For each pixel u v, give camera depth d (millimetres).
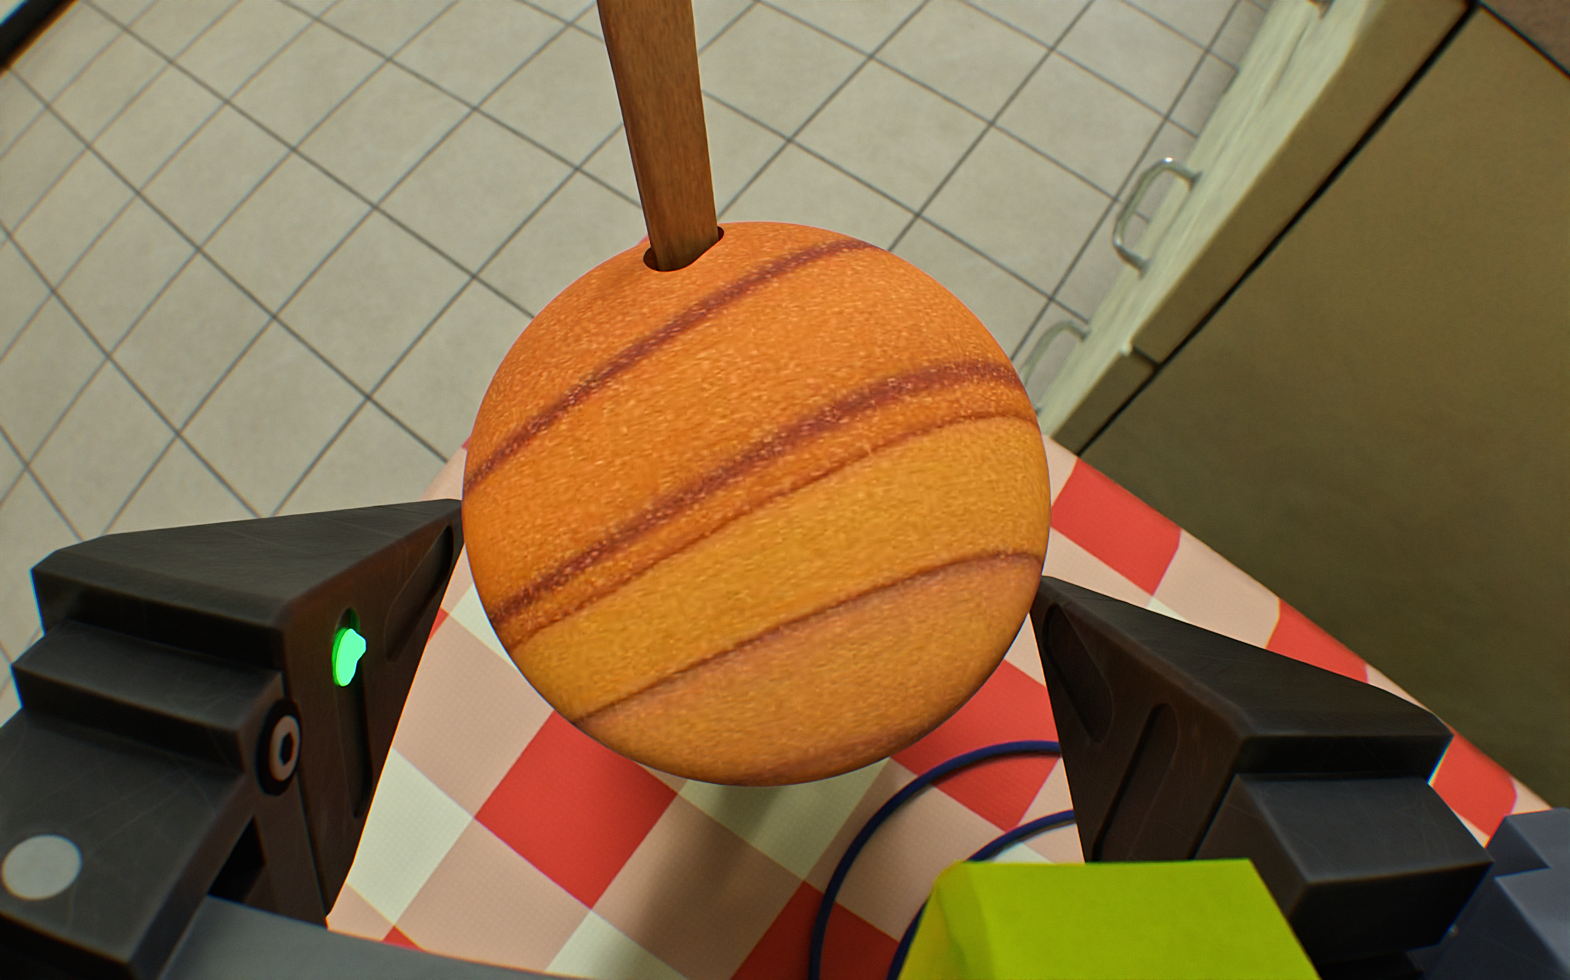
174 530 77
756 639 101
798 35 1250
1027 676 215
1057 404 635
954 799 205
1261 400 372
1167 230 606
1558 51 166
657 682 101
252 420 1019
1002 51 1263
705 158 115
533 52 1223
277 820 62
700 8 1262
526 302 1086
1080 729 103
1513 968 52
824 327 114
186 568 67
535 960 187
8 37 1204
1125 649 95
